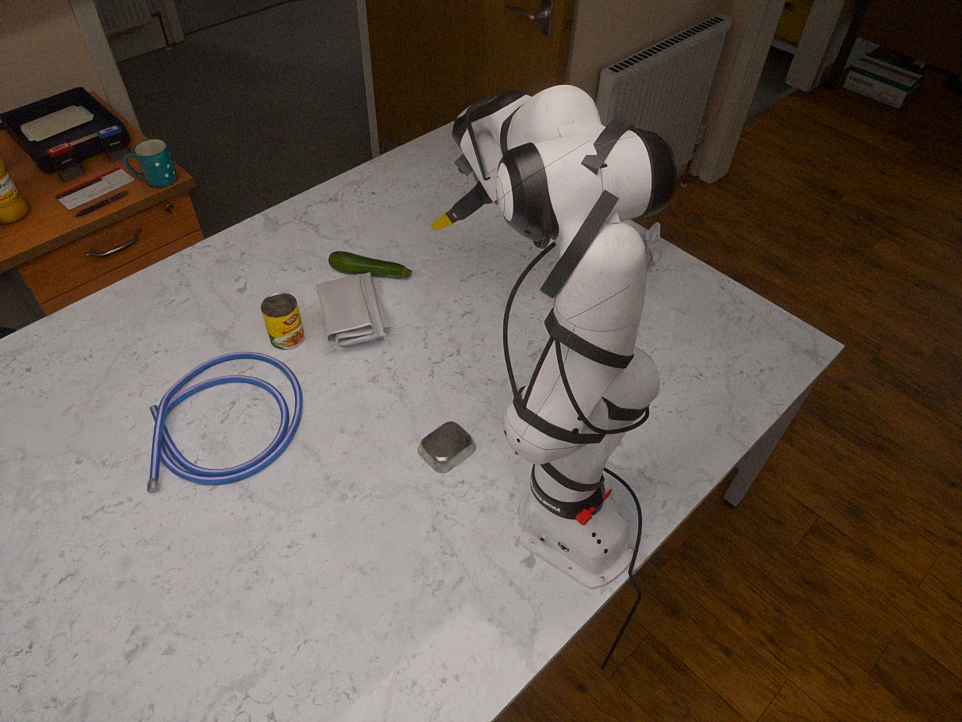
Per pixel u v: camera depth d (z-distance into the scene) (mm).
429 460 1315
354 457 1331
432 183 1919
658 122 2589
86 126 1931
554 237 811
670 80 2478
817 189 3168
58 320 1547
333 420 1386
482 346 1526
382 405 1414
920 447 2237
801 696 1728
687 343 1547
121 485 1277
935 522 2058
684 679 1751
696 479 1317
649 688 1735
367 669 1077
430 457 1308
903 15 3357
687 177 3200
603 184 783
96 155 1844
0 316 2280
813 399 2358
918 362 2481
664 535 1239
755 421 1410
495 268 1695
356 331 1465
